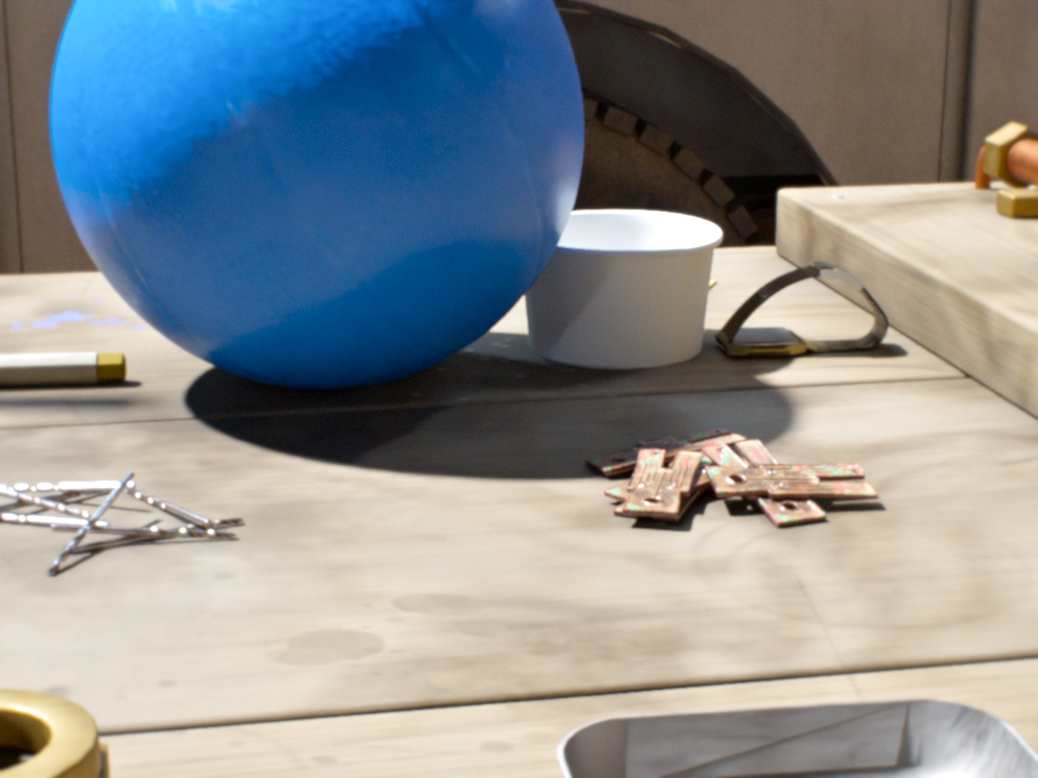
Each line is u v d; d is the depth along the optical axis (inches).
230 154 28.07
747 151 108.99
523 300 39.12
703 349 35.45
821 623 23.14
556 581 24.41
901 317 36.41
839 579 24.51
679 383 33.24
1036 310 32.09
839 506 27.18
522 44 29.52
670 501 26.50
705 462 28.16
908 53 94.47
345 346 29.98
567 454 29.41
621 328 33.86
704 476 27.61
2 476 28.30
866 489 27.13
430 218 28.75
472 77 28.71
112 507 27.02
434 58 28.37
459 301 30.14
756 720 18.51
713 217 95.54
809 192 42.61
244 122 27.94
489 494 27.62
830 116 94.55
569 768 17.74
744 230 96.12
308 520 26.54
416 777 19.32
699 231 35.88
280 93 27.82
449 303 30.03
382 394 32.52
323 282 28.86
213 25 28.05
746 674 21.77
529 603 23.71
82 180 29.73
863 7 93.39
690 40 92.14
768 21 92.65
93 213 29.83
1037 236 38.03
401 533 26.06
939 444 29.97
